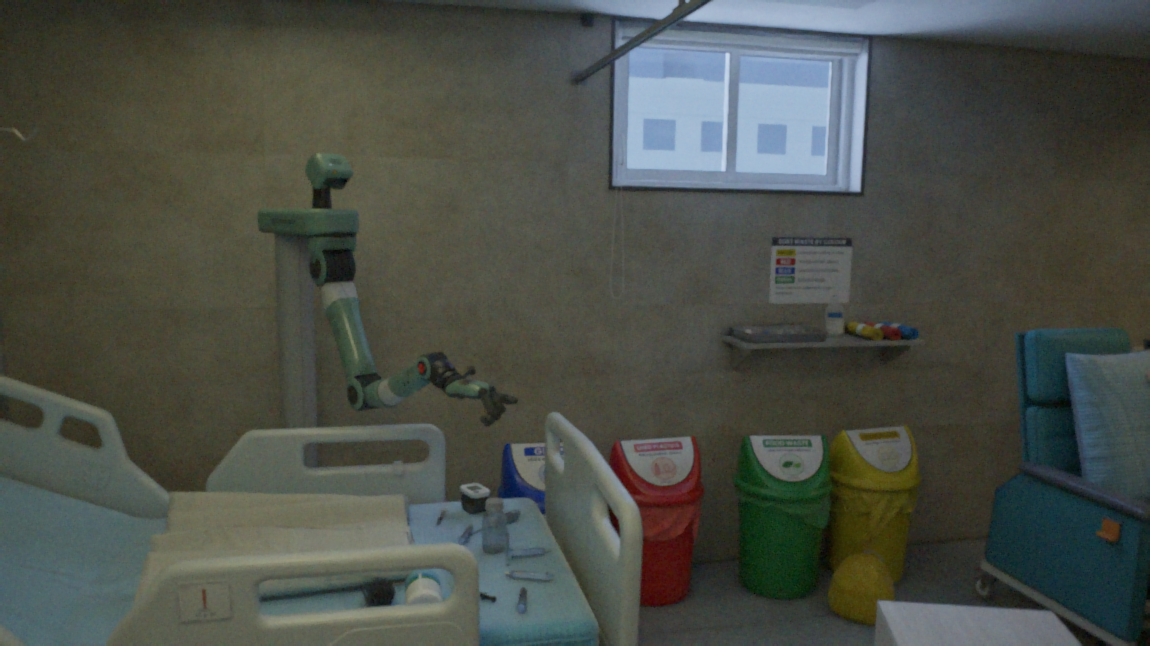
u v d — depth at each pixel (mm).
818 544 3587
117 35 3104
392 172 3391
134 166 3179
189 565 1578
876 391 4012
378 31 3305
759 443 3591
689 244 3706
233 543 2127
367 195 3382
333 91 3299
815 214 3818
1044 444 3366
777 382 3891
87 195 3156
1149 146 4169
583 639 1847
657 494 3384
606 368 3701
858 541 3686
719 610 3458
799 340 3637
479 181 3471
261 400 3400
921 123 3873
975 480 4208
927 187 3924
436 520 2442
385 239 3421
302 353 2798
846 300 3908
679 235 3691
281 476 2537
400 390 2406
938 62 3850
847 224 3860
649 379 3752
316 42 3261
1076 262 4165
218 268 3296
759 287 3807
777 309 3841
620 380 3723
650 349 3734
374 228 3405
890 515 3608
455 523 2421
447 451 3597
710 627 3315
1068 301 4186
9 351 3169
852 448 3661
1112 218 4178
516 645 1815
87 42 3085
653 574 3451
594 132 3547
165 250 3244
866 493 3627
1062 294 4172
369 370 2594
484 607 1915
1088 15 3265
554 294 3605
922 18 3410
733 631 3285
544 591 2000
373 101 3337
